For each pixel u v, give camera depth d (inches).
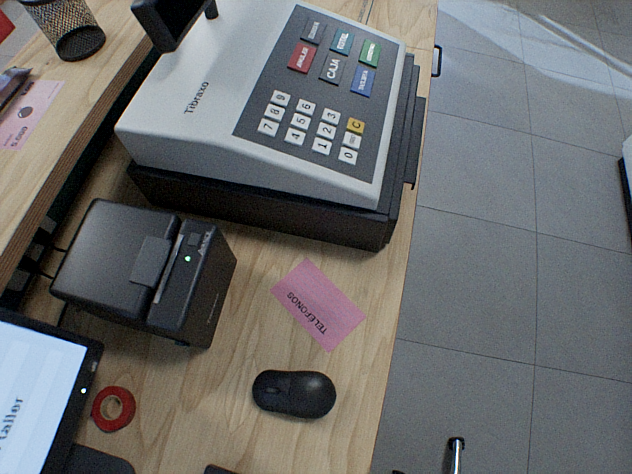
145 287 16.09
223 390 19.15
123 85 20.47
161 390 19.07
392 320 20.77
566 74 81.90
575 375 52.80
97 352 15.91
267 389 17.92
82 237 17.08
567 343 54.97
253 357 19.91
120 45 20.69
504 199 66.30
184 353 19.95
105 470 16.77
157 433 18.11
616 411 50.29
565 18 92.25
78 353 14.70
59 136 17.62
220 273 19.30
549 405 51.06
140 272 16.18
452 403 51.69
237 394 19.07
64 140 17.50
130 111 17.69
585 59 84.70
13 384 11.74
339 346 20.18
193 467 17.45
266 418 18.57
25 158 17.06
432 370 53.80
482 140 72.18
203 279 17.14
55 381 13.54
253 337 20.38
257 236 22.98
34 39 21.31
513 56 84.06
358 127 18.95
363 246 21.83
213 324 19.56
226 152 17.15
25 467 12.40
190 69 18.91
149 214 17.60
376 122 19.61
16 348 11.77
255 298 21.32
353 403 18.90
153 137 17.28
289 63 19.39
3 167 16.84
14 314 11.72
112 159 25.67
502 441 49.16
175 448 17.82
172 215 17.63
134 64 20.91
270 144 17.37
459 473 43.65
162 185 20.73
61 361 13.80
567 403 51.07
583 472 46.93
